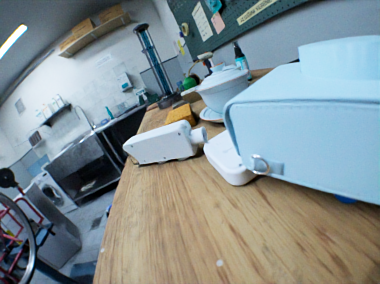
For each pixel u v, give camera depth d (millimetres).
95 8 1372
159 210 121
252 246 64
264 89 69
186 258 72
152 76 2039
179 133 164
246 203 93
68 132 1893
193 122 275
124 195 164
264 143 71
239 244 68
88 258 870
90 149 1521
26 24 734
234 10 512
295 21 315
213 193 116
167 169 181
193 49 1231
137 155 204
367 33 134
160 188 151
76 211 1687
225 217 90
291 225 62
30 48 1099
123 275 68
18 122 1510
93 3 1250
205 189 124
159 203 130
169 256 77
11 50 817
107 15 1371
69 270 740
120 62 1846
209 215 97
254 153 81
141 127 501
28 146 1593
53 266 702
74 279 645
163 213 116
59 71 1583
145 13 1697
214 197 111
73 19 1286
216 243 75
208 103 229
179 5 959
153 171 191
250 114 70
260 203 87
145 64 1956
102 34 1595
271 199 85
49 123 1735
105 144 1700
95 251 941
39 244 487
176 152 178
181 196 128
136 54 1874
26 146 1672
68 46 1321
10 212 543
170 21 1445
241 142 86
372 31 120
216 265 62
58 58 1514
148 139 181
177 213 111
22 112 1493
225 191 112
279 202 80
